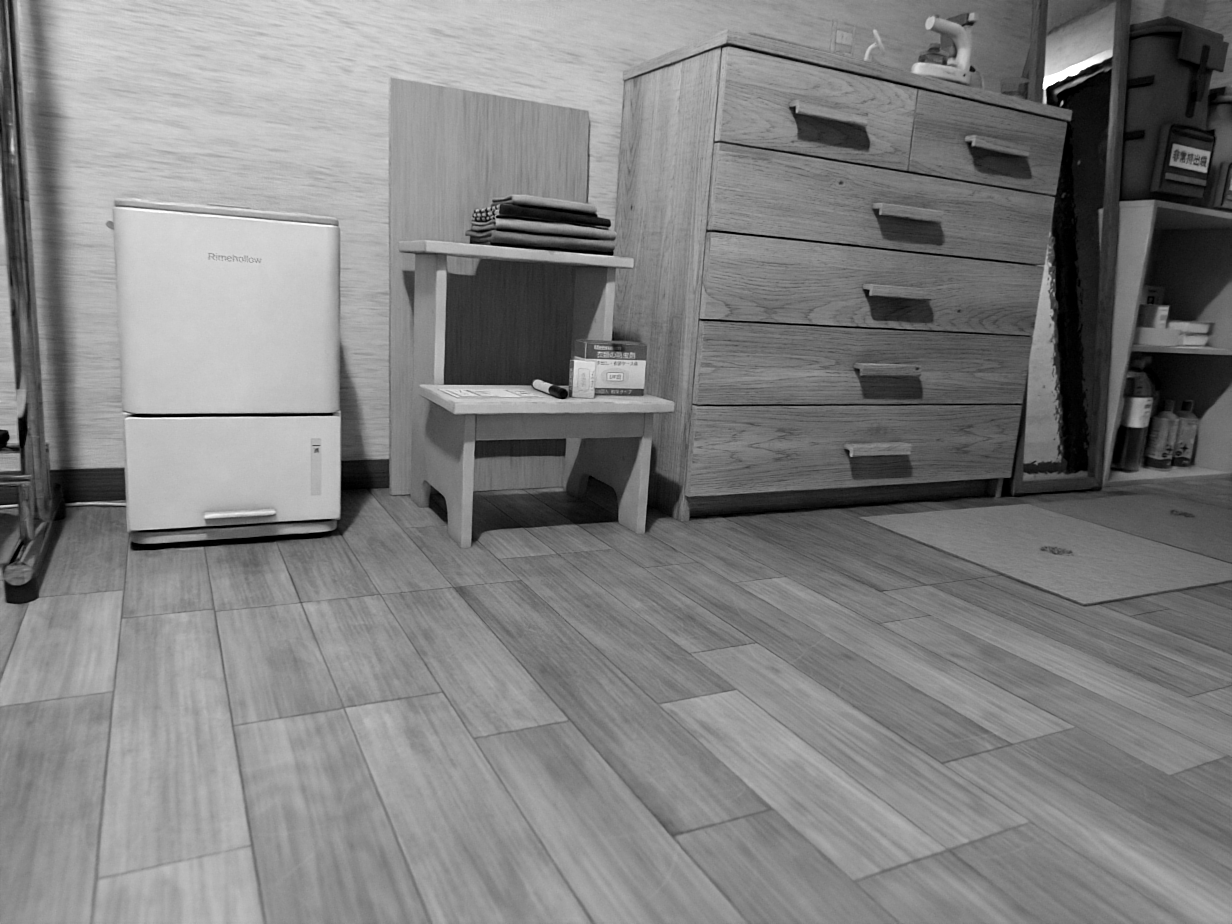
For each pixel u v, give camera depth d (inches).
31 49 55.45
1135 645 48.57
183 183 60.78
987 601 54.14
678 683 40.00
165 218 49.15
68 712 33.88
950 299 74.73
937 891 27.06
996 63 92.66
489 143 68.91
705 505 69.60
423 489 65.73
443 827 28.49
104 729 32.87
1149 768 35.37
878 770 33.79
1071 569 61.37
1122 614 53.50
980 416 79.46
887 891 26.90
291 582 49.16
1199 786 34.26
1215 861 29.59
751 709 38.00
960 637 47.95
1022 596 55.54
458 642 42.77
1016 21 92.73
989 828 30.53
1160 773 35.04
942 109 70.01
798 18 80.52
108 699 35.07
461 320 69.79
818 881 27.14
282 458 54.76
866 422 73.21
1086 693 41.97
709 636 45.66
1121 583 58.95
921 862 28.41
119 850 26.33
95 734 32.49
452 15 66.62
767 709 38.11
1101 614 53.23
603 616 47.38
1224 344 103.94
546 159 71.25
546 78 70.93
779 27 79.80
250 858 26.38
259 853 26.63
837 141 65.98
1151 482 96.67
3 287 57.32
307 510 56.13
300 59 62.52
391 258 66.63
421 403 64.81
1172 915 26.72
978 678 42.81
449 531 59.46
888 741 36.07
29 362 48.31
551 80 71.16
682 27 75.45
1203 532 74.94
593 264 64.56
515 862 27.04
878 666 43.43
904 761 34.59
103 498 62.24
